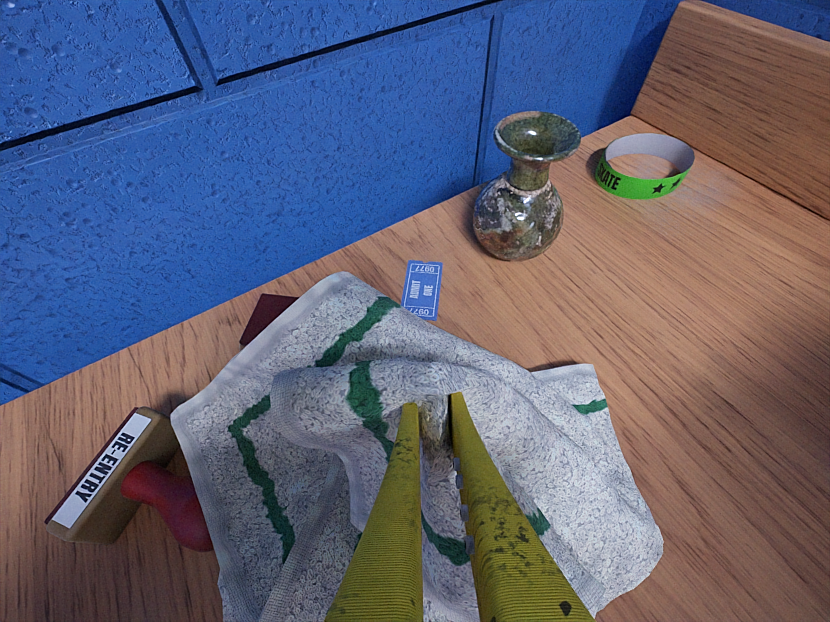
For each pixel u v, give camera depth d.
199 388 0.229
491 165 0.381
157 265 0.264
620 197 0.311
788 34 0.264
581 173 0.329
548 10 0.291
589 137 0.358
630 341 0.237
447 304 0.257
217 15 0.190
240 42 0.202
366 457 0.122
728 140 0.317
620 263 0.272
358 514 0.136
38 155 0.190
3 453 0.211
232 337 0.248
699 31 0.300
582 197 0.312
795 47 0.260
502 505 0.061
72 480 0.202
